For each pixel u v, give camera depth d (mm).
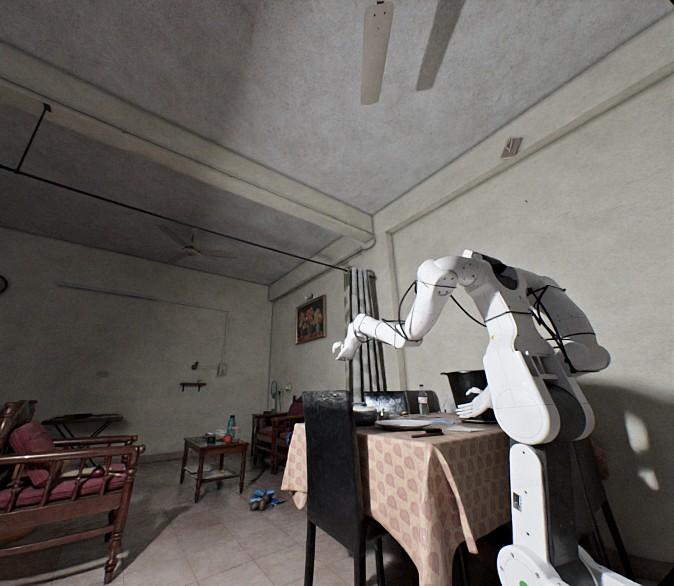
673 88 1703
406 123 2361
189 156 2320
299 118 2311
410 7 1656
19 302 3651
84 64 1932
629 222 1738
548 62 1945
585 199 1933
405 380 2815
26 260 3805
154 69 1955
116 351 4078
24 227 3786
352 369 2726
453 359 2473
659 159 1692
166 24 1724
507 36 1799
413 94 2131
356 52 1865
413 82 2048
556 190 2082
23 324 3613
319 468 1264
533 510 747
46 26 1739
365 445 1147
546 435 713
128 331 4232
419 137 2493
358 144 2561
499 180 2446
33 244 3893
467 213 2637
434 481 896
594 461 1570
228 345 5050
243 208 3435
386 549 1723
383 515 1015
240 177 2559
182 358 4555
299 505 1432
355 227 3342
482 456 1059
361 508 1047
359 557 993
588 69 1984
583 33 1797
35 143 2531
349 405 1153
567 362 846
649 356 1569
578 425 750
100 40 1803
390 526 992
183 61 1909
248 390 5025
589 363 865
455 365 2447
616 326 1692
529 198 2221
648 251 1650
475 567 1554
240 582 1445
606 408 1661
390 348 2939
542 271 2052
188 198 3244
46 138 2481
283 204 2857
